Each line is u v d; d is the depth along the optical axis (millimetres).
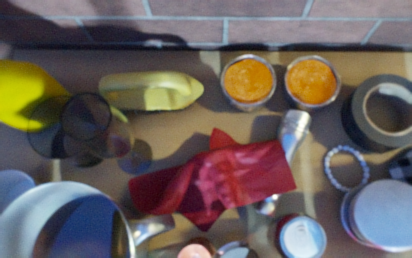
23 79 443
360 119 512
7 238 394
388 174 537
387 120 560
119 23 530
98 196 457
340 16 498
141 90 547
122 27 541
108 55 605
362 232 417
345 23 515
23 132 573
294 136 514
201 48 600
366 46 579
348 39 559
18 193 539
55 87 498
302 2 469
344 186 534
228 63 556
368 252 508
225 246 468
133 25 535
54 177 551
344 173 540
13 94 440
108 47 604
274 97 576
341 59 590
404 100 537
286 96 558
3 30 558
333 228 519
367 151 548
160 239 522
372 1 464
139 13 504
